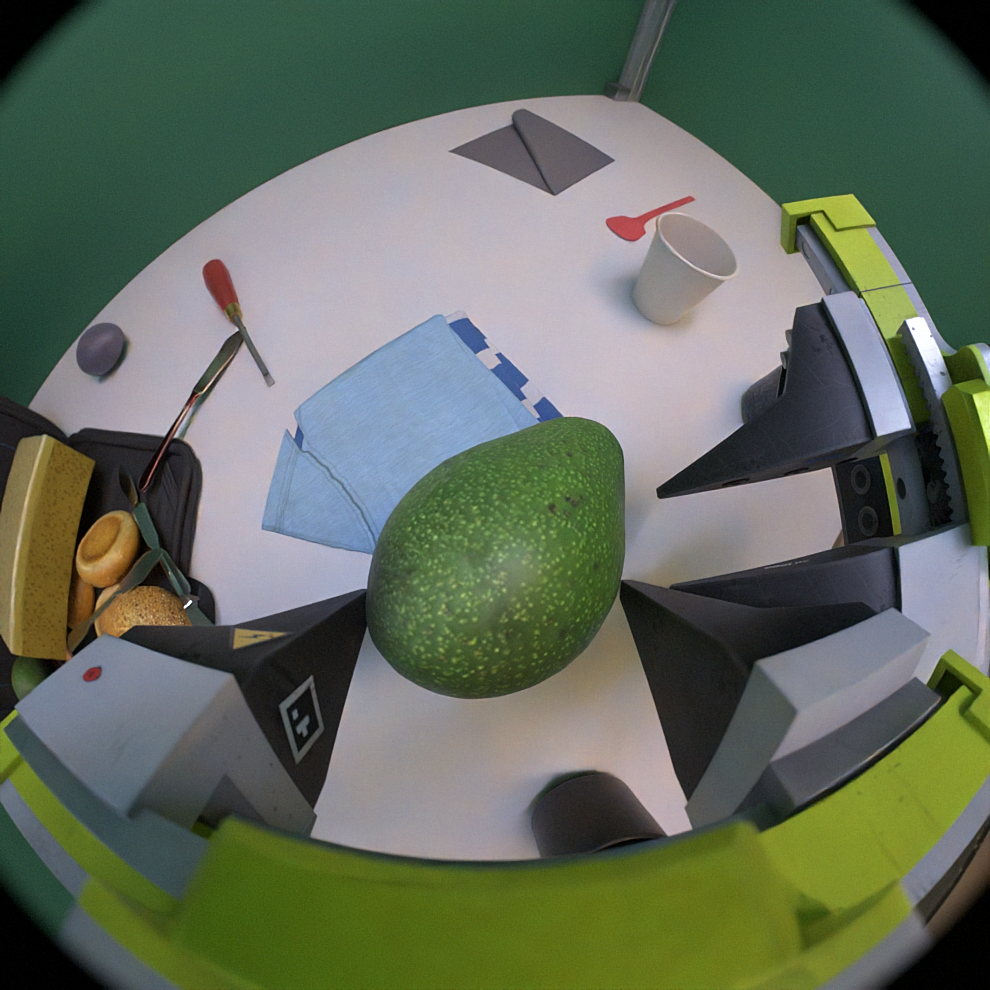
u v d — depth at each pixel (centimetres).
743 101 30.3
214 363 26.4
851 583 5.6
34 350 20.3
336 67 22.6
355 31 18.4
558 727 23.7
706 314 32.5
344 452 25.3
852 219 5.7
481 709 23.7
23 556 12.0
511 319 30.0
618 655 25.2
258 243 30.4
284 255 30.2
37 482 14.0
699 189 38.7
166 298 28.4
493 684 7.3
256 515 25.1
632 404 29.3
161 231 27.2
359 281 29.9
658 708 6.8
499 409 25.7
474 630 7.0
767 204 41.2
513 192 34.0
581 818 16.5
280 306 28.8
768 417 7.5
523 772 22.7
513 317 30.1
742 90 28.4
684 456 28.8
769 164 37.1
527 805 22.0
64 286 19.6
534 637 7.2
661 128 43.4
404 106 34.0
